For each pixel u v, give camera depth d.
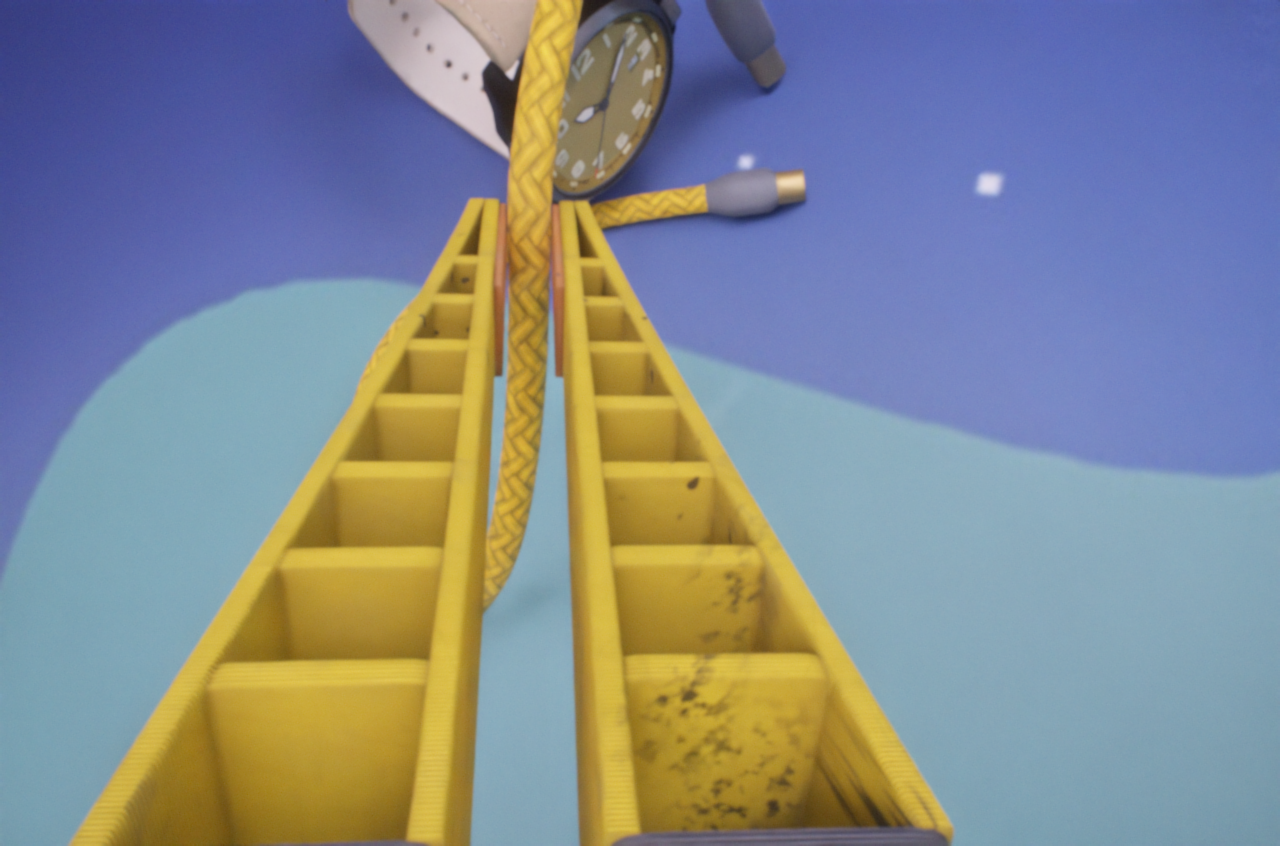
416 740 0.074
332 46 0.292
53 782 0.262
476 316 0.123
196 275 0.284
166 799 0.066
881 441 0.249
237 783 0.075
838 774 0.074
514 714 0.249
